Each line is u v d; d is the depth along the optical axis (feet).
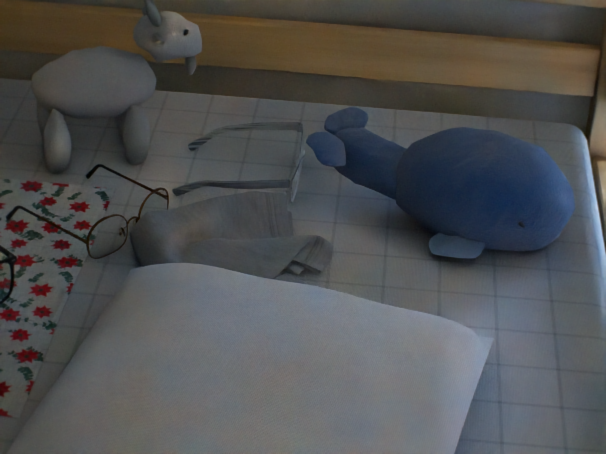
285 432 3.811
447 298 5.054
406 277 5.151
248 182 5.410
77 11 6.277
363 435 3.863
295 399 3.904
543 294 5.102
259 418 3.848
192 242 5.179
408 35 6.217
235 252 5.089
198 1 6.396
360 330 4.219
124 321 4.314
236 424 3.814
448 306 5.013
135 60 5.559
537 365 4.754
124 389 3.913
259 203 5.352
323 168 5.771
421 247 5.320
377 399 3.996
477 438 4.431
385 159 5.338
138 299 4.419
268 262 5.090
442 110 6.593
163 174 5.673
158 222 5.162
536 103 6.534
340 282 5.105
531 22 6.320
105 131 5.942
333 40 6.251
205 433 3.761
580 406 4.585
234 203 5.335
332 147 5.302
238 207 5.334
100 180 5.613
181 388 3.903
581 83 6.265
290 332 4.157
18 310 4.869
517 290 5.115
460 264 5.238
